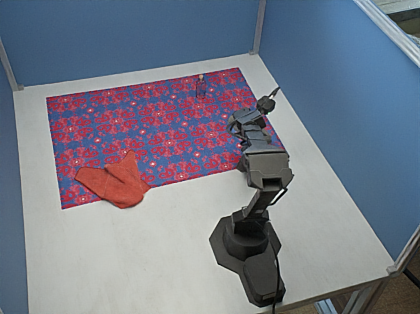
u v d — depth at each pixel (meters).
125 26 1.799
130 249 1.392
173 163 1.624
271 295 1.274
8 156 1.418
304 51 1.667
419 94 1.164
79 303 1.279
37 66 1.808
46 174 1.569
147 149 1.663
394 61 1.227
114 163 1.587
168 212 1.486
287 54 1.800
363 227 1.484
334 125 1.568
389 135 1.303
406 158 1.256
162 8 1.794
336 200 1.550
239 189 1.561
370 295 1.481
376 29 1.271
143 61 1.936
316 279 1.355
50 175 1.566
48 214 1.464
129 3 1.739
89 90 1.862
